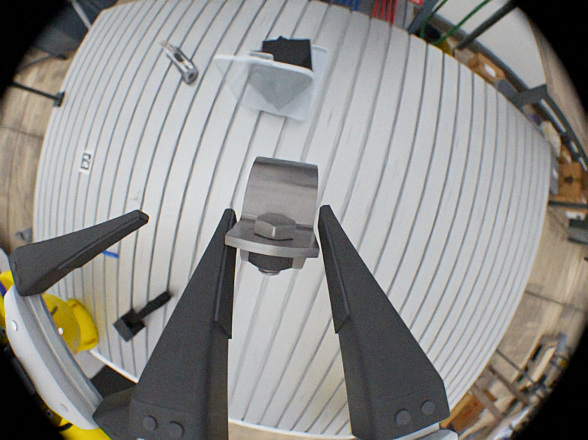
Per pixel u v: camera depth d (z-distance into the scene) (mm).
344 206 483
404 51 426
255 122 454
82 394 61
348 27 422
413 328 502
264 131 456
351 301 67
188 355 52
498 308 499
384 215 472
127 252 489
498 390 1416
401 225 474
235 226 95
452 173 459
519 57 777
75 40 767
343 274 76
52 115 444
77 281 505
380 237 477
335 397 530
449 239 476
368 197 468
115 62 430
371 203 482
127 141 459
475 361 523
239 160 463
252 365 518
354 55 432
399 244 479
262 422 548
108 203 476
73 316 198
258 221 88
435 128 459
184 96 447
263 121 454
